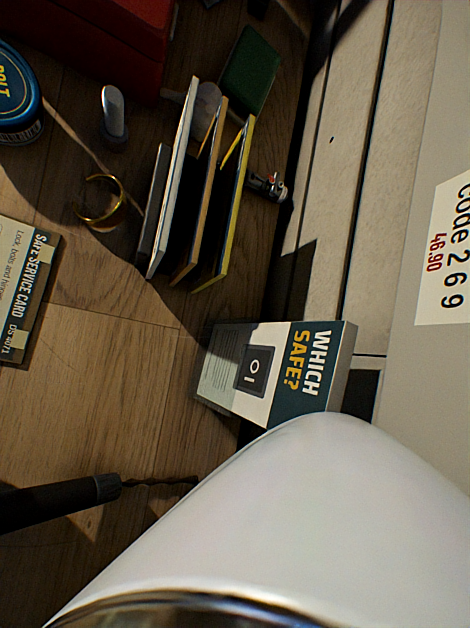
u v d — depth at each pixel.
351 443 0.063
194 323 0.371
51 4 0.251
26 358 0.301
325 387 0.196
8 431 0.296
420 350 0.177
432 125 0.200
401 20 0.275
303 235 0.365
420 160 0.203
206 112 0.316
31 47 0.294
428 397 0.167
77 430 0.321
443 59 0.202
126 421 0.342
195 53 0.361
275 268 0.420
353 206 0.288
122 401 0.339
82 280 0.319
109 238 0.328
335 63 0.371
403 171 0.238
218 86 0.353
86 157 0.317
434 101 0.202
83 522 0.327
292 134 0.422
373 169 0.271
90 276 0.322
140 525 0.352
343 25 0.371
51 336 0.309
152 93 0.318
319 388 0.200
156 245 0.261
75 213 0.314
